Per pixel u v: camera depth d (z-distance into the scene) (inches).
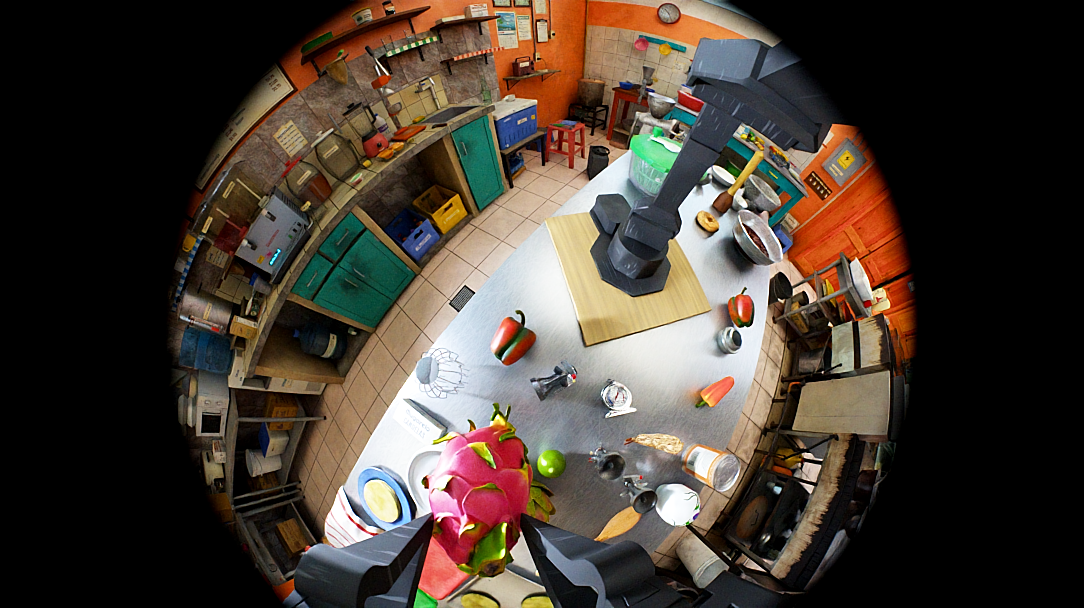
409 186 54.41
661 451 13.67
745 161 52.93
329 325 55.16
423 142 31.98
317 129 18.15
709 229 19.18
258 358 20.51
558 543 2.19
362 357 54.01
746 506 28.85
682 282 17.21
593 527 12.11
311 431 46.28
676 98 46.99
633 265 15.53
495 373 16.25
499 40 28.69
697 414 14.25
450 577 8.52
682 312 16.36
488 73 39.17
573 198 21.39
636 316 16.47
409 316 57.02
